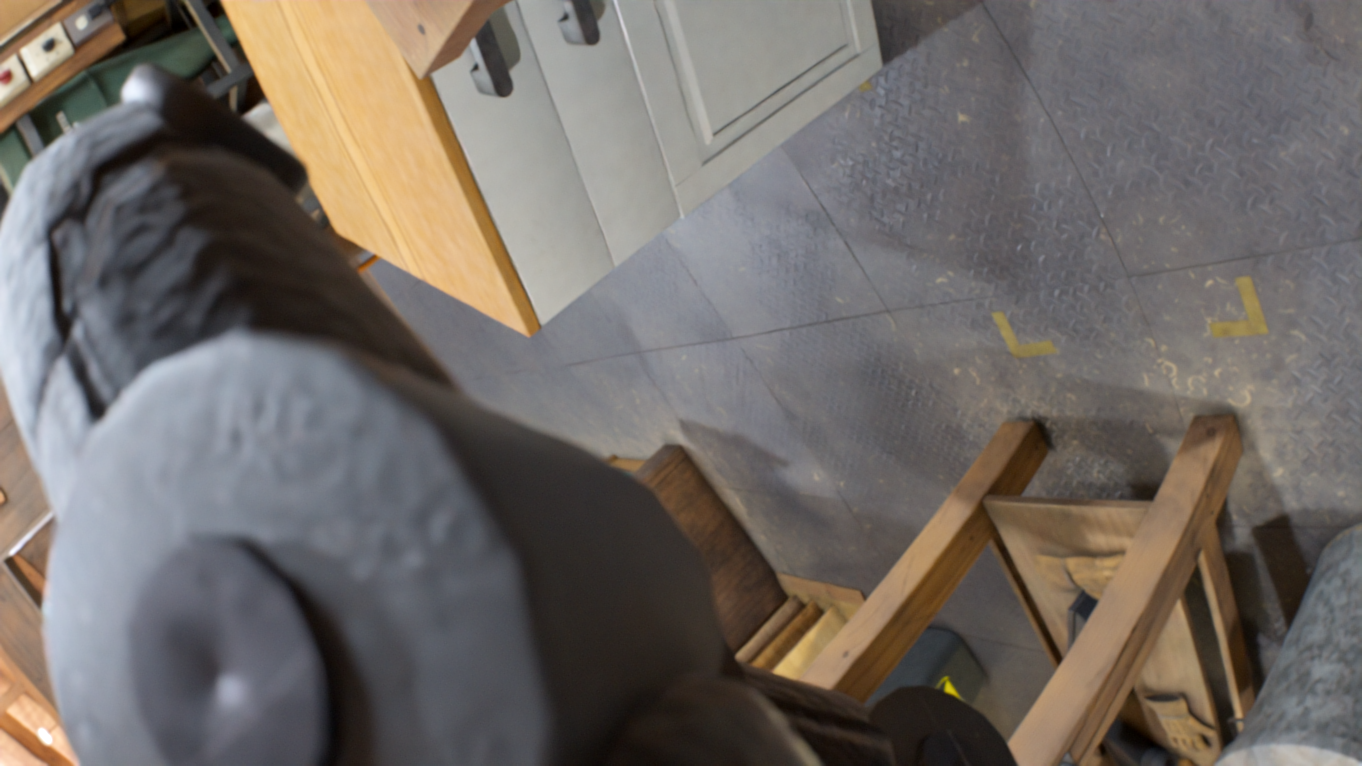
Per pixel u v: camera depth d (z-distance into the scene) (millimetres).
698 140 1121
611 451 3644
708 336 2402
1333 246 899
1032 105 1187
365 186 1132
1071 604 1412
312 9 873
